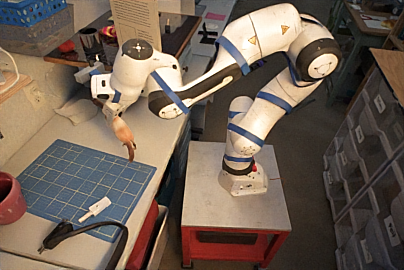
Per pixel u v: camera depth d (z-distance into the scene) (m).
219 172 1.128
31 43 0.858
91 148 0.984
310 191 1.746
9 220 0.736
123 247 0.687
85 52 1.016
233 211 1.005
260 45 0.581
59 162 0.926
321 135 2.158
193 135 2.038
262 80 2.753
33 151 0.962
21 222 0.761
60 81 1.130
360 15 2.124
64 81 1.155
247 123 0.784
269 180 1.120
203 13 2.101
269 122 0.782
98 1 1.295
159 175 0.905
